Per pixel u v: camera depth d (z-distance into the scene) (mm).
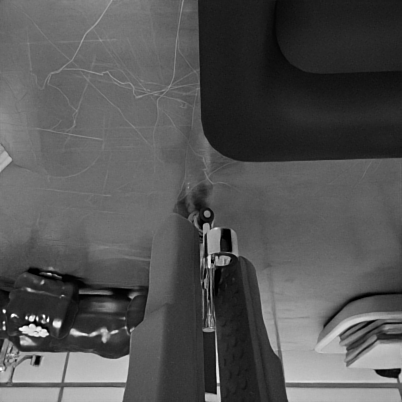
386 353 228
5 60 79
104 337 192
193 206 131
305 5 65
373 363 259
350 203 129
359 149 75
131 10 69
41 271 189
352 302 224
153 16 70
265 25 53
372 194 124
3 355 268
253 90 62
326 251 165
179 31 73
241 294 108
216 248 90
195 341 78
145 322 82
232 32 53
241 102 64
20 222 143
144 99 88
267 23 53
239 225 144
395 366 265
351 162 109
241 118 67
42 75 82
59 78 83
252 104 64
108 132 98
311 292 217
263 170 112
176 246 95
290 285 206
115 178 116
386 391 376
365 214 136
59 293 181
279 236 152
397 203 129
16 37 74
